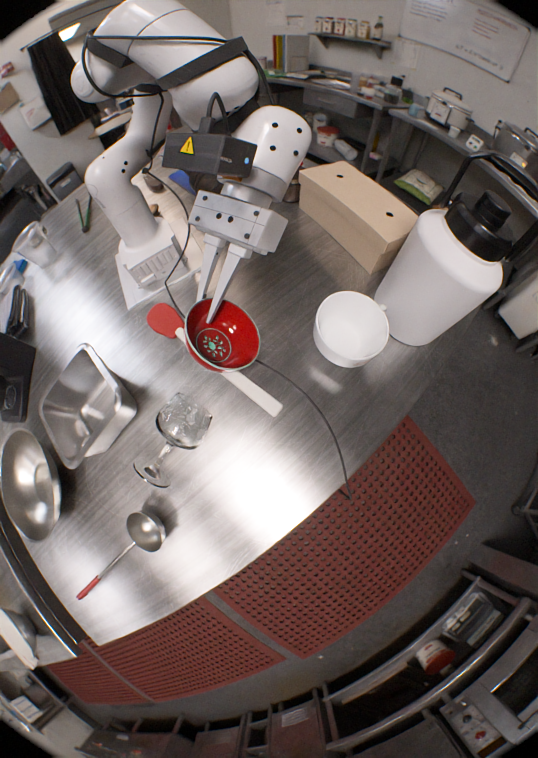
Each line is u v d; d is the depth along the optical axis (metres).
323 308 0.386
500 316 1.425
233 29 0.803
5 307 0.422
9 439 0.328
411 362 0.435
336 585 1.024
